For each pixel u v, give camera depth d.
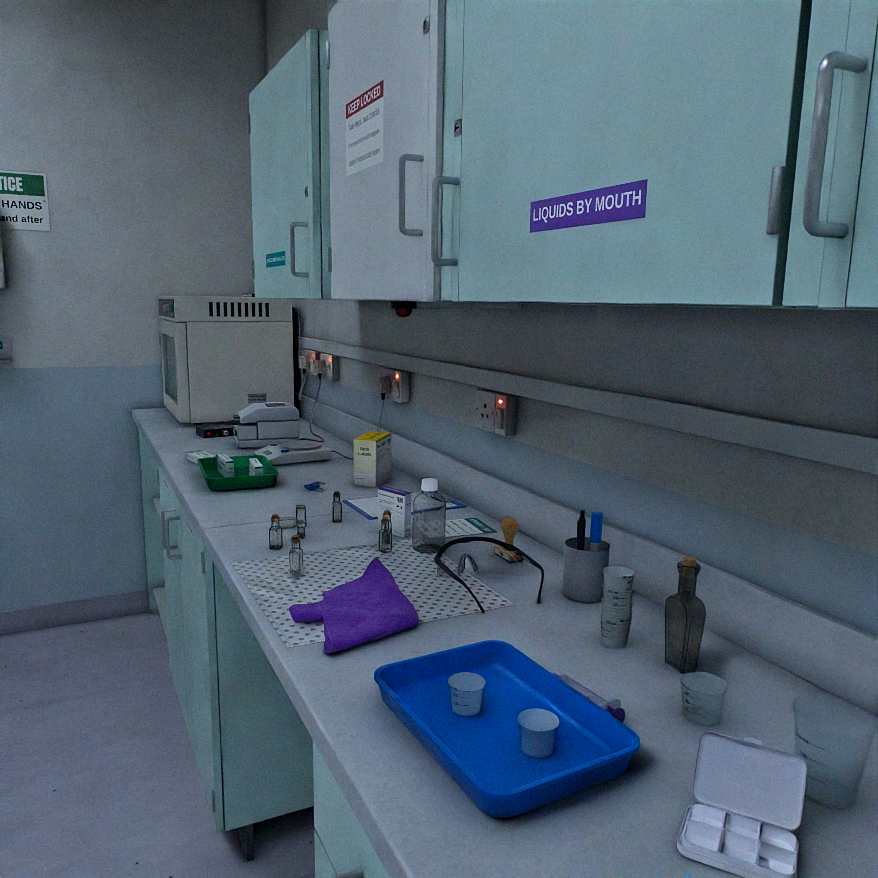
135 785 2.119
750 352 1.002
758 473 1.004
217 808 1.782
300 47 1.633
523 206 0.895
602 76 0.752
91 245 2.936
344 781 0.755
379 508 1.518
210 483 1.801
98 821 1.972
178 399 2.686
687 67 0.651
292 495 1.785
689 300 0.668
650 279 0.710
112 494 3.130
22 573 3.032
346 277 1.486
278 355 2.792
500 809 0.670
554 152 0.832
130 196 2.966
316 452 2.137
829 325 0.896
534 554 1.395
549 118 0.836
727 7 0.609
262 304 2.734
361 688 0.905
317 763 0.920
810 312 0.918
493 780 0.729
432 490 1.376
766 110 0.583
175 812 2.011
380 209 1.307
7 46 2.707
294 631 1.055
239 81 3.069
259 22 3.063
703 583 1.083
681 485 1.134
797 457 0.936
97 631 3.085
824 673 0.914
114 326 3.022
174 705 2.536
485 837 0.657
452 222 1.059
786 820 0.667
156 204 3.012
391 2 1.207
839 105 0.529
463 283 1.042
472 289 1.020
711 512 1.084
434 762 0.762
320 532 1.506
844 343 0.880
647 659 0.990
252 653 1.751
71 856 1.847
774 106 0.576
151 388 3.125
